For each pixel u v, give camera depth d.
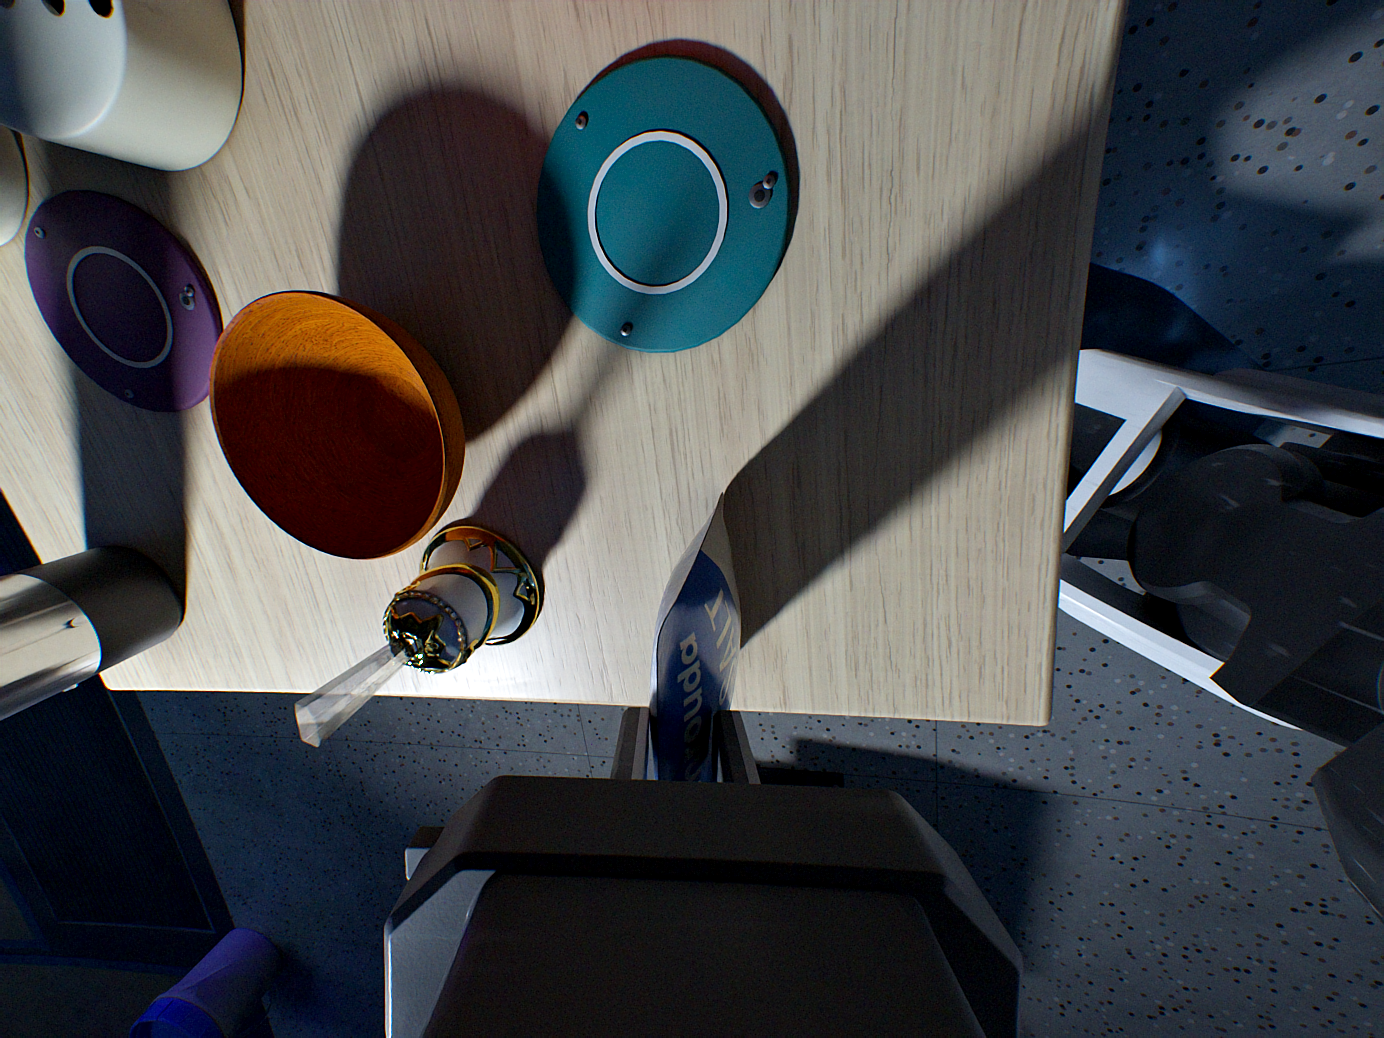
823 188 0.225
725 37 0.219
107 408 0.349
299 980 2.292
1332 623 0.272
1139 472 0.767
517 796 0.122
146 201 0.300
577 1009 0.084
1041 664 0.262
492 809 0.119
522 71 0.239
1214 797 1.222
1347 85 0.879
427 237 0.270
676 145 0.229
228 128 0.274
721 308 0.244
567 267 0.254
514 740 1.655
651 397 0.267
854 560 0.268
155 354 0.323
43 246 0.318
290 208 0.282
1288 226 0.929
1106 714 1.220
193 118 0.261
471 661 0.345
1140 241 0.968
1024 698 0.269
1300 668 0.276
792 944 0.094
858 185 0.222
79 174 0.304
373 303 0.287
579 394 0.275
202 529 0.363
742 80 0.221
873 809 0.121
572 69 0.234
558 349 0.271
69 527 0.389
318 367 0.284
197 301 0.306
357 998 2.240
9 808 2.346
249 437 0.278
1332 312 0.949
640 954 0.092
